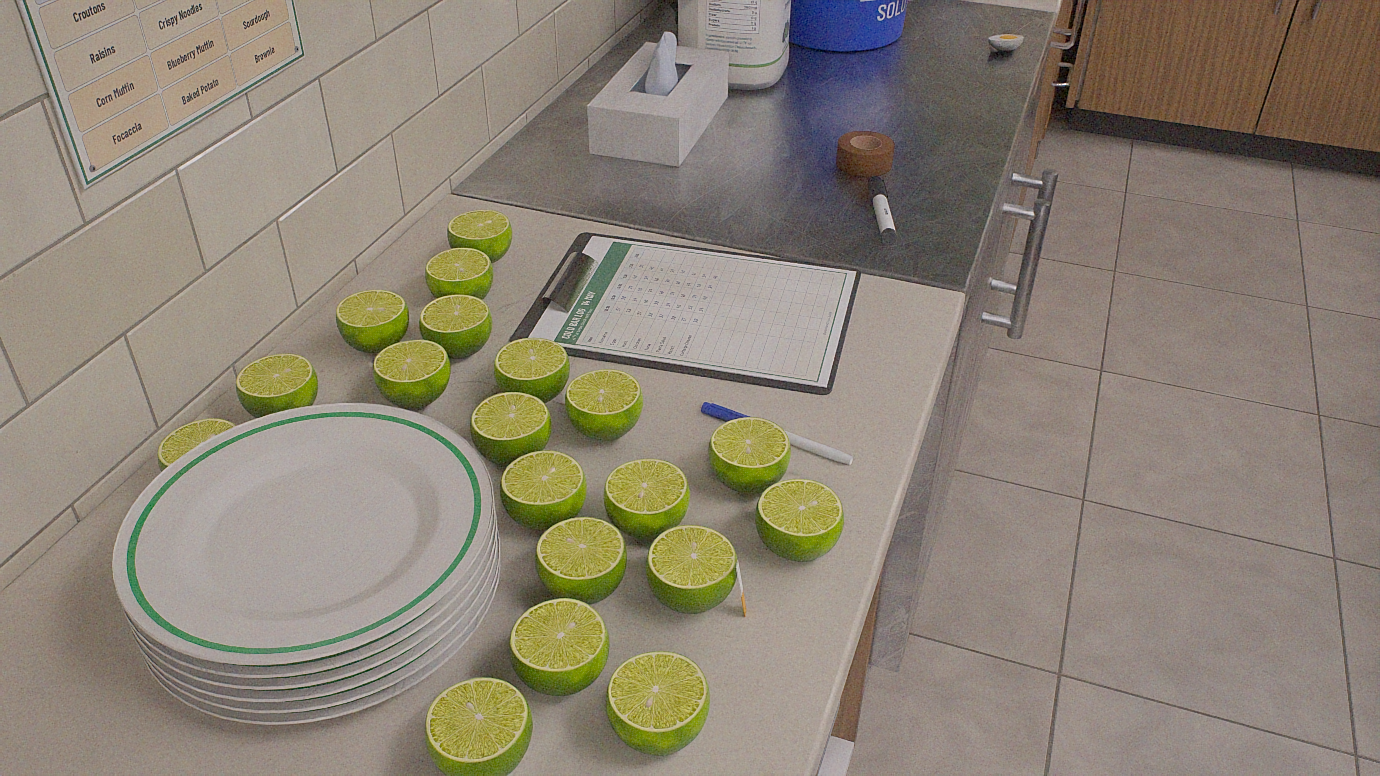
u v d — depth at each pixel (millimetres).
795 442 1009
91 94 851
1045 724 1858
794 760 760
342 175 1176
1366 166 3391
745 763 758
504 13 1423
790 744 770
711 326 1151
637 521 882
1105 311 2815
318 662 732
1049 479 2326
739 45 1584
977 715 1871
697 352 1116
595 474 982
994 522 2227
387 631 736
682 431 1029
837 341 1134
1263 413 2502
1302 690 1916
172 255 973
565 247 1281
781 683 810
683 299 1190
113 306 923
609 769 754
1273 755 1816
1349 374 2618
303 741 769
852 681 1613
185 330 1008
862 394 1074
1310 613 2050
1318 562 2150
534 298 1199
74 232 872
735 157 1461
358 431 900
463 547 799
